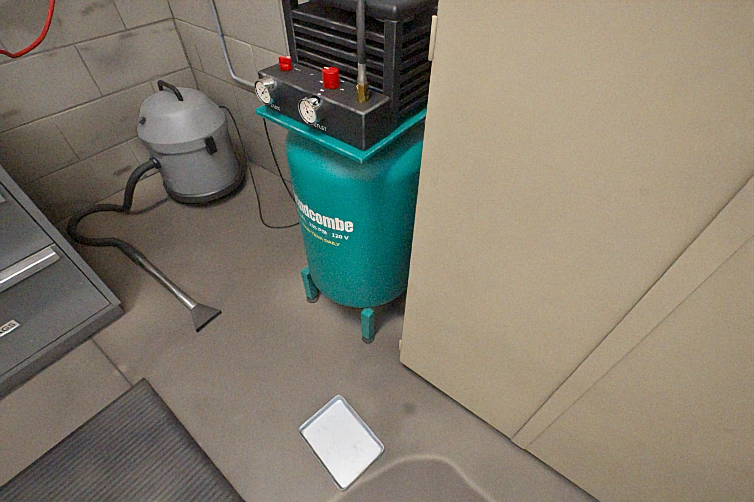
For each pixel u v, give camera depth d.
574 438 0.780
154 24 1.543
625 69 0.357
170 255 1.466
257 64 1.426
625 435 0.673
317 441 1.008
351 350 1.197
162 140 1.395
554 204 0.489
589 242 0.490
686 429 0.576
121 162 1.688
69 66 1.384
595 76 0.375
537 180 0.484
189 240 1.524
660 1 0.314
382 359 1.177
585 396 0.678
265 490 0.929
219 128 1.492
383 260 0.966
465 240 0.632
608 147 0.407
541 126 0.439
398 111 0.725
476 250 0.630
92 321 1.172
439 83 0.488
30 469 0.943
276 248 1.500
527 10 0.378
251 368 1.150
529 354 0.707
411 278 0.803
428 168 0.587
